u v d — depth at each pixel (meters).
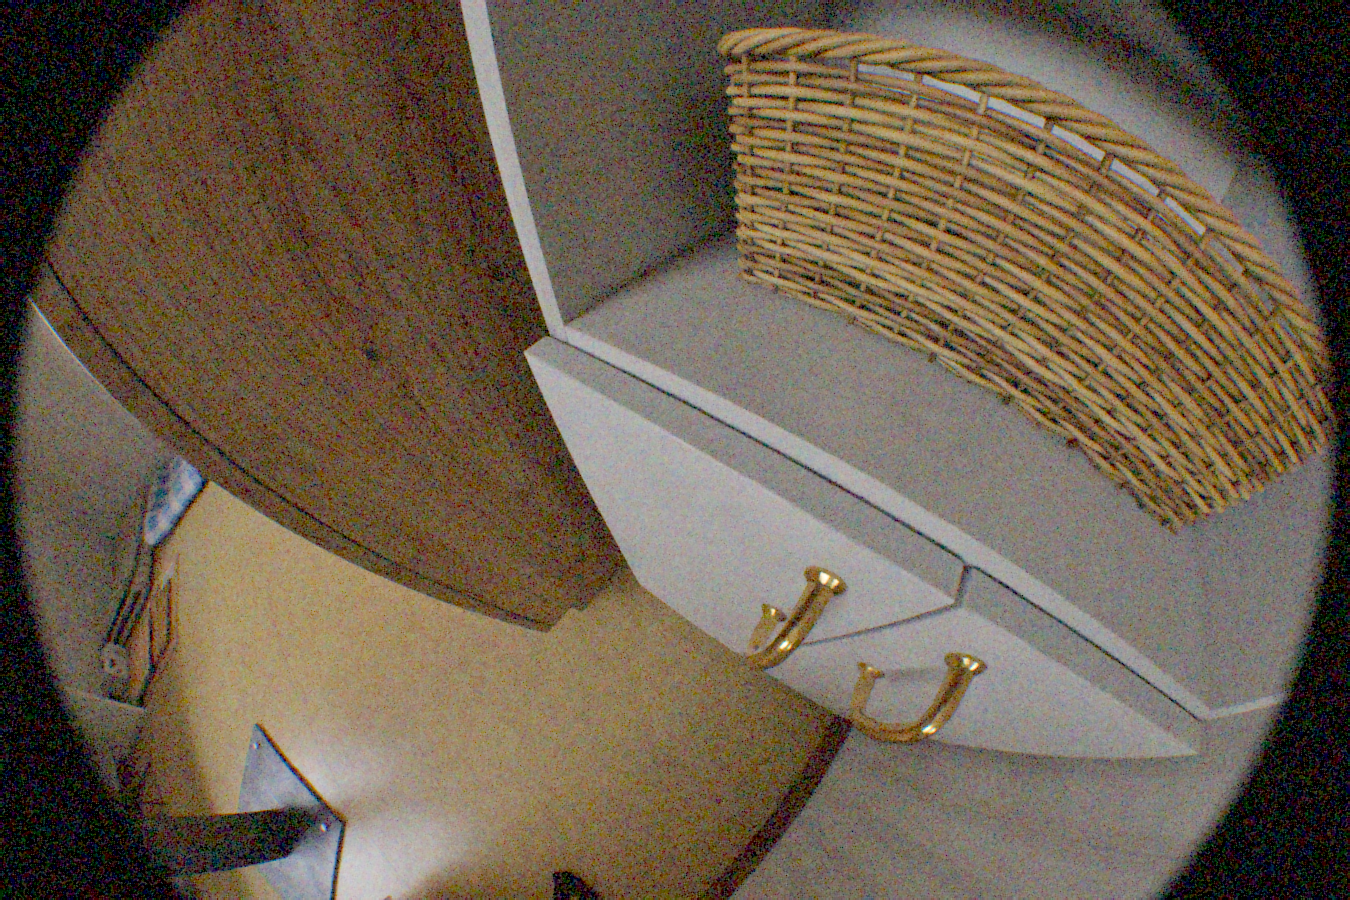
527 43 0.065
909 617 0.117
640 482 0.194
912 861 0.136
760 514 0.131
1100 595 0.066
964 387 0.131
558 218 0.126
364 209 0.106
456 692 0.529
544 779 0.441
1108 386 0.073
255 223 0.065
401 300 0.151
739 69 0.087
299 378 0.117
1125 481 0.084
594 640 0.608
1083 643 0.065
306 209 0.082
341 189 0.091
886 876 0.140
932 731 0.093
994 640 0.083
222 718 0.316
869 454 0.111
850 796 0.291
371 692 0.498
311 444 0.136
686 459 0.138
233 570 0.617
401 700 0.501
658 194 0.163
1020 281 0.082
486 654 0.582
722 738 0.491
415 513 0.225
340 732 0.424
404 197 0.120
